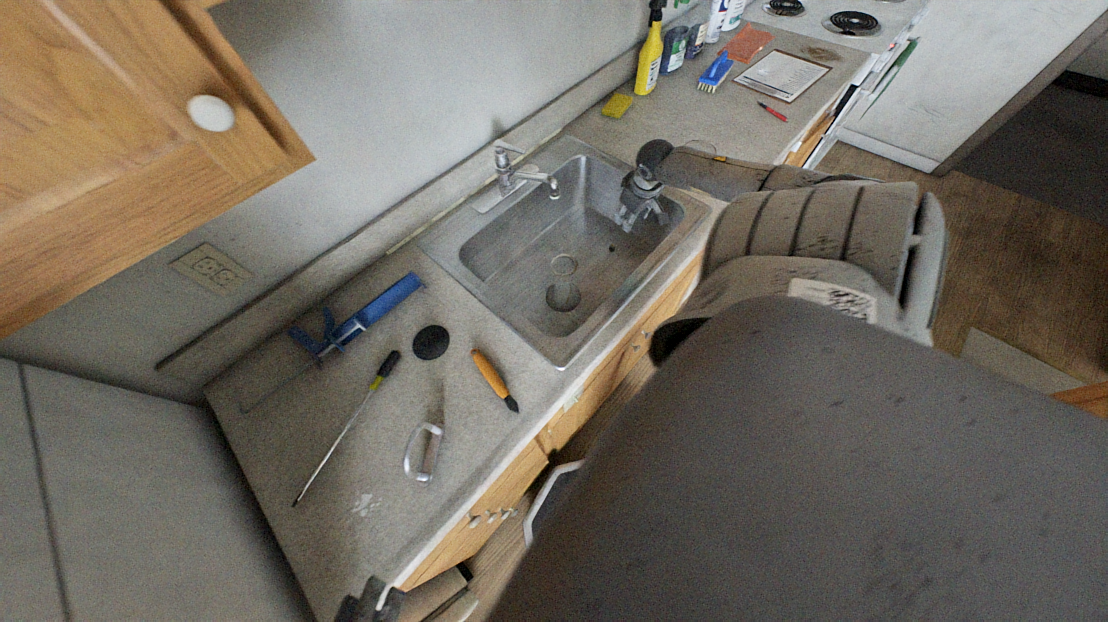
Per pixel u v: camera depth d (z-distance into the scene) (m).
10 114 0.244
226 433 0.717
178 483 0.577
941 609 0.067
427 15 0.695
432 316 0.830
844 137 2.374
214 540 0.551
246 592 0.528
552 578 0.075
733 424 0.086
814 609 0.068
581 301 1.044
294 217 0.731
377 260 0.930
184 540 0.512
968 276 1.804
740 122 1.133
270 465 0.679
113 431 0.553
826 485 0.078
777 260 0.162
